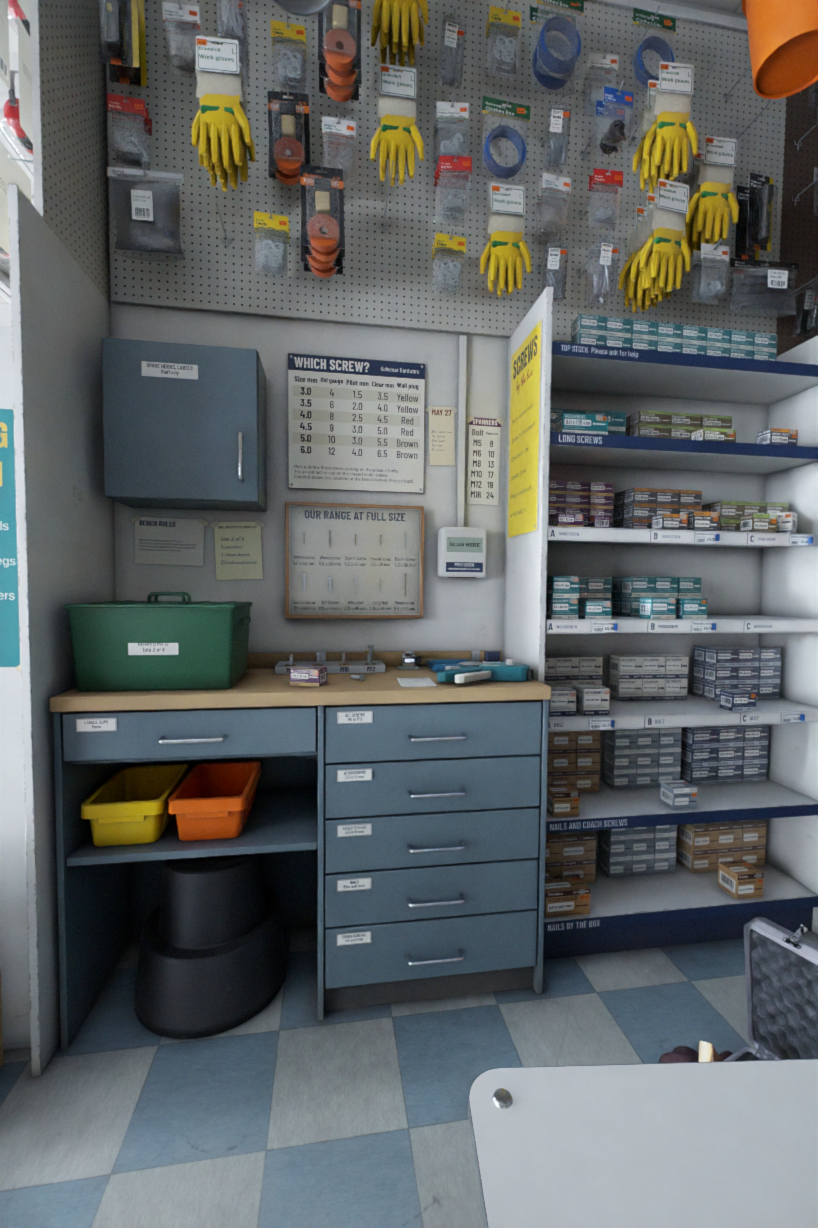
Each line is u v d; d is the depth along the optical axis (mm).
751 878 1764
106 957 1554
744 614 2031
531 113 1804
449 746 1443
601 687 1660
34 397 1223
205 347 1499
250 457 1533
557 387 1841
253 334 1717
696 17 1867
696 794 1716
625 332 1632
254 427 1531
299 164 1552
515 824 1485
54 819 1316
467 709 1446
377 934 1438
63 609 1358
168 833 1448
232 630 1377
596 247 1864
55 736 1283
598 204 1858
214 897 1422
